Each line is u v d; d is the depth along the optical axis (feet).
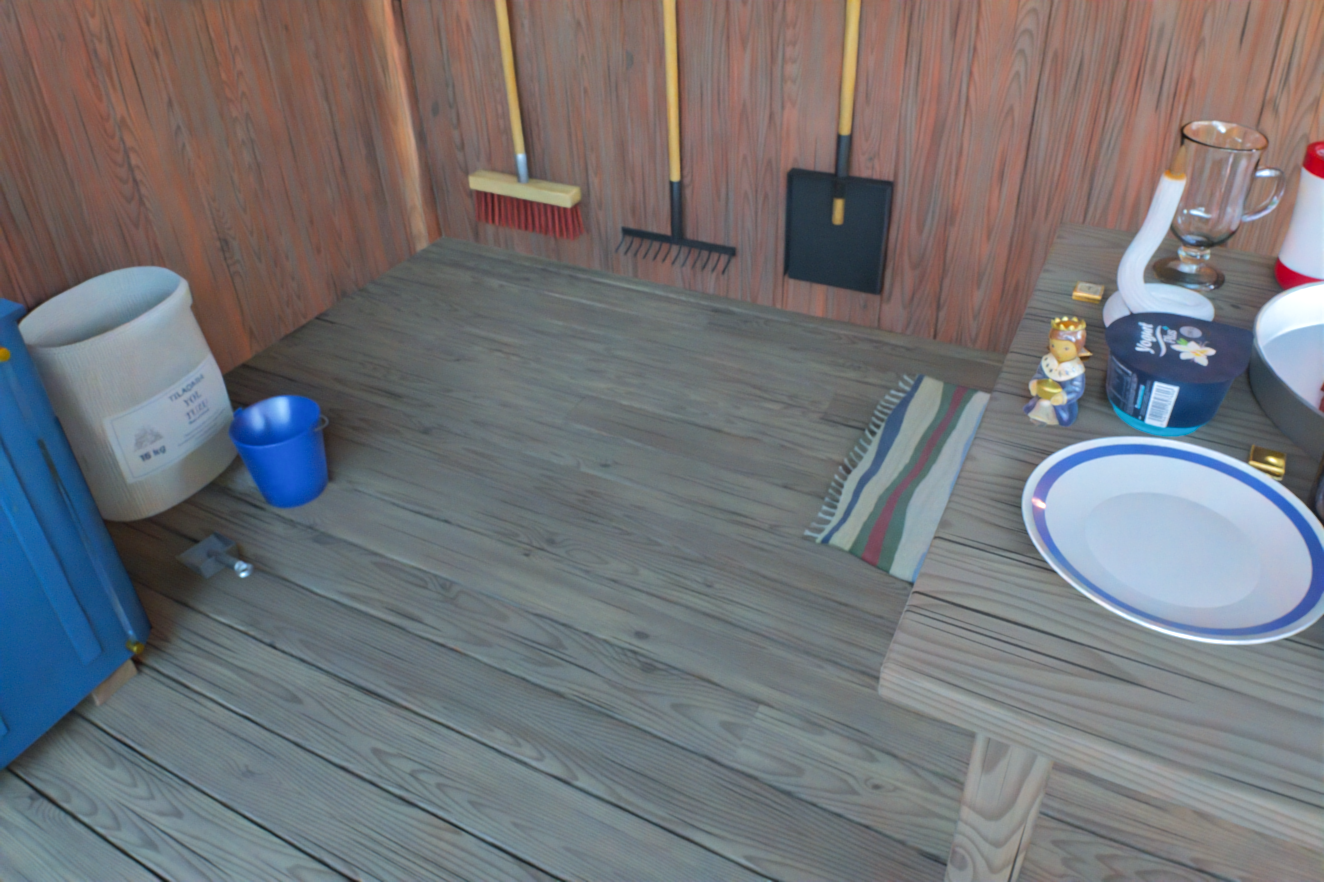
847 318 7.978
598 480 6.412
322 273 8.387
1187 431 2.470
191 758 4.761
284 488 6.184
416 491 6.396
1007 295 7.244
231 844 4.374
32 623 4.511
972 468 2.411
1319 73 5.610
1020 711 1.818
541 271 8.991
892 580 5.558
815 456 6.533
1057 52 6.264
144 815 4.502
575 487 6.361
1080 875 4.100
